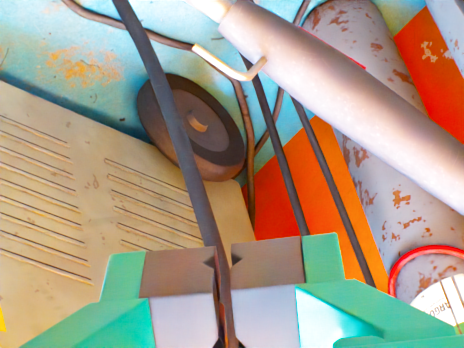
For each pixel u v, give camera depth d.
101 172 1.656
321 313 0.142
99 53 1.826
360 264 1.503
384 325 0.132
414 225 1.540
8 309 1.349
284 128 2.042
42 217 1.502
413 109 0.607
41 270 1.434
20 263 1.416
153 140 1.765
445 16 1.617
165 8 1.789
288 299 0.148
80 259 1.495
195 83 1.902
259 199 2.081
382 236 1.581
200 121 1.827
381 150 0.605
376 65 1.729
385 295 0.140
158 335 0.150
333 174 1.950
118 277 0.153
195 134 1.810
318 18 1.827
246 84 1.945
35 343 0.137
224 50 1.879
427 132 0.600
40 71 1.825
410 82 1.738
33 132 1.602
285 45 0.603
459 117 1.766
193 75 1.904
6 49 1.777
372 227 1.614
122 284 0.151
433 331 0.129
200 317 0.149
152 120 1.762
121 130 1.959
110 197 1.632
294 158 2.041
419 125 0.601
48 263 1.452
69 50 1.807
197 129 1.824
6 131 1.565
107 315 0.143
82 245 1.517
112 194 1.638
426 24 1.885
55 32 1.775
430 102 1.825
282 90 1.957
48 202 1.530
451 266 1.485
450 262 1.489
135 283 0.151
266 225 2.044
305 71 0.601
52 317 1.393
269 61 0.606
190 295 0.148
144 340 0.147
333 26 1.799
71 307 1.428
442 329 0.129
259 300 0.148
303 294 0.145
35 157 1.573
